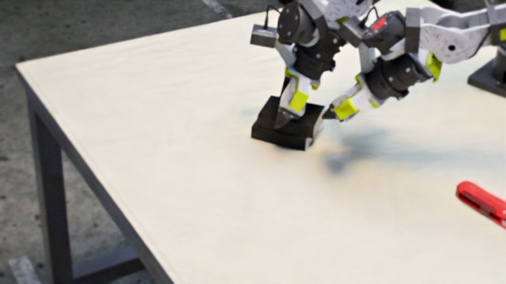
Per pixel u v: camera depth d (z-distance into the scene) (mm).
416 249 1297
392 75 1358
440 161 1499
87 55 1748
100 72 1693
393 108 1641
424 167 1481
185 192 1383
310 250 1281
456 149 1534
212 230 1307
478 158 1514
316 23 1380
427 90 1707
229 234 1302
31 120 1745
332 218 1348
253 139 1524
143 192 1377
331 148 1514
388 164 1482
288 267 1247
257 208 1359
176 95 1636
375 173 1457
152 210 1340
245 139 1522
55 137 1615
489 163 1502
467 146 1544
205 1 3805
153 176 1414
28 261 2334
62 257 1921
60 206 1852
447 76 1760
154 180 1405
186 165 1446
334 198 1392
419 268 1261
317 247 1288
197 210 1346
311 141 1527
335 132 1558
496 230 1346
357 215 1358
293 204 1373
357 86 1391
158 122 1553
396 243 1306
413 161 1494
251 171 1442
